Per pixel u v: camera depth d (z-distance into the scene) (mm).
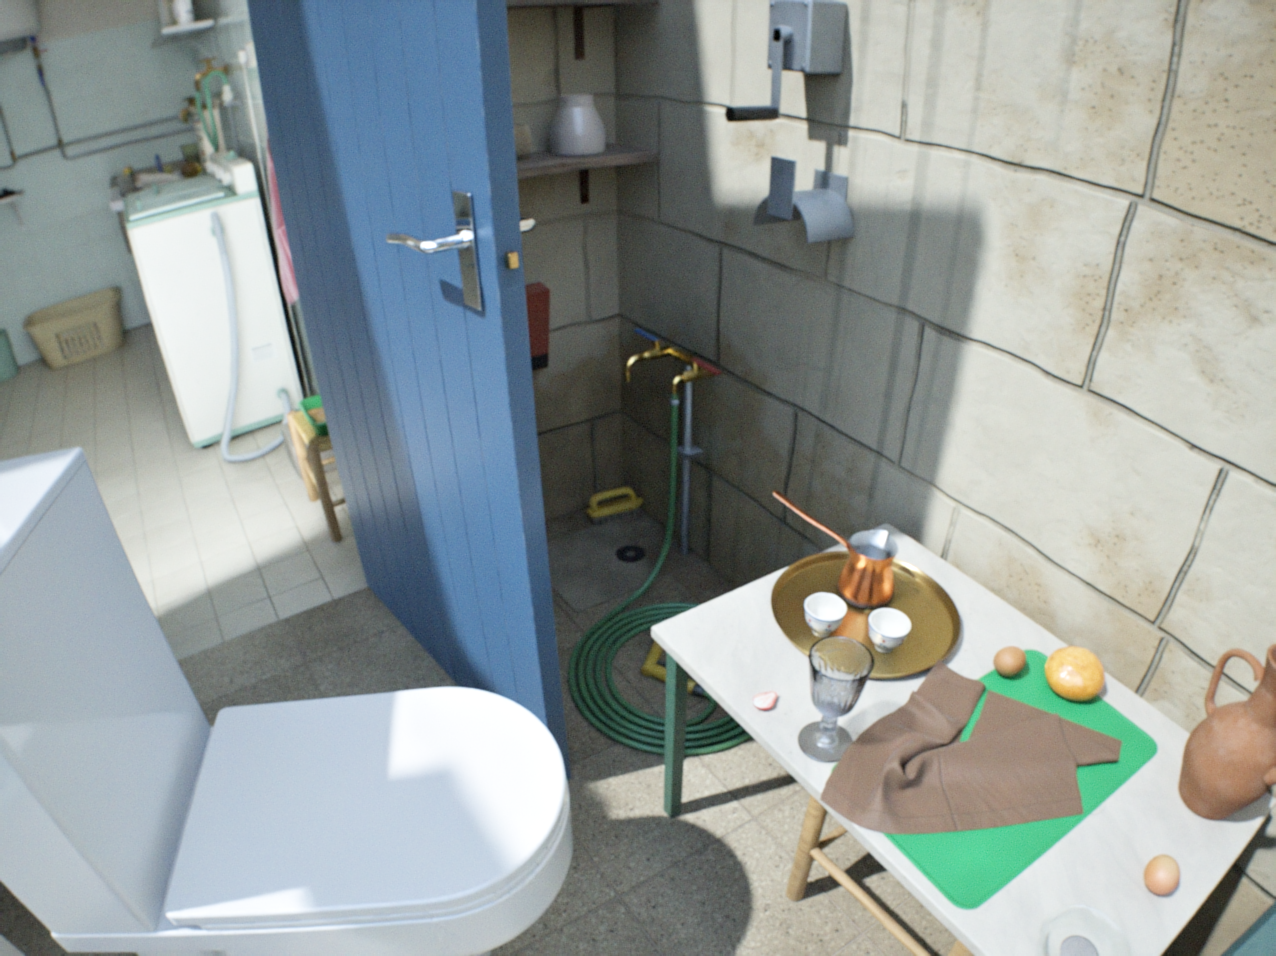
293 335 2951
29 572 702
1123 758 983
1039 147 927
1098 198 889
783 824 1470
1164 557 1006
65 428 2930
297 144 1223
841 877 1192
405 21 816
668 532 1941
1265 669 785
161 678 984
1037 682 1101
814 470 1608
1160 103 763
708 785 1546
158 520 2328
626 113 1654
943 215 1108
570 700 1728
